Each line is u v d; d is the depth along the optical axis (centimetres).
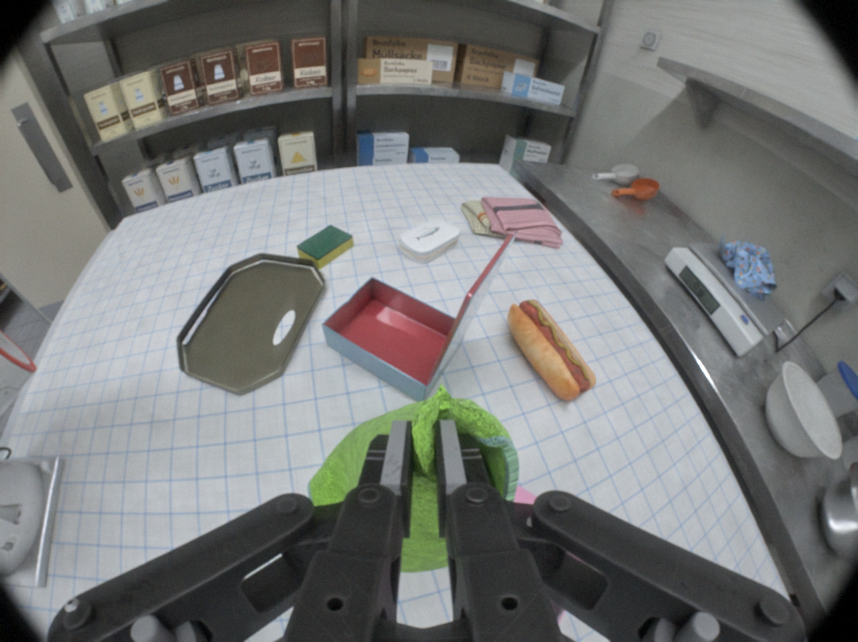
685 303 51.8
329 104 122.5
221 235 50.5
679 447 31.4
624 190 81.6
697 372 41.9
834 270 35.2
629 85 83.7
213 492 24.2
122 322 35.3
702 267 52.2
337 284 44.4
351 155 108.8
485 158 158.5
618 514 26.2
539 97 112.7
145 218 54.7
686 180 76.8
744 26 34.5
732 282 48.4
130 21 44.3
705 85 46.1
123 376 29.9
